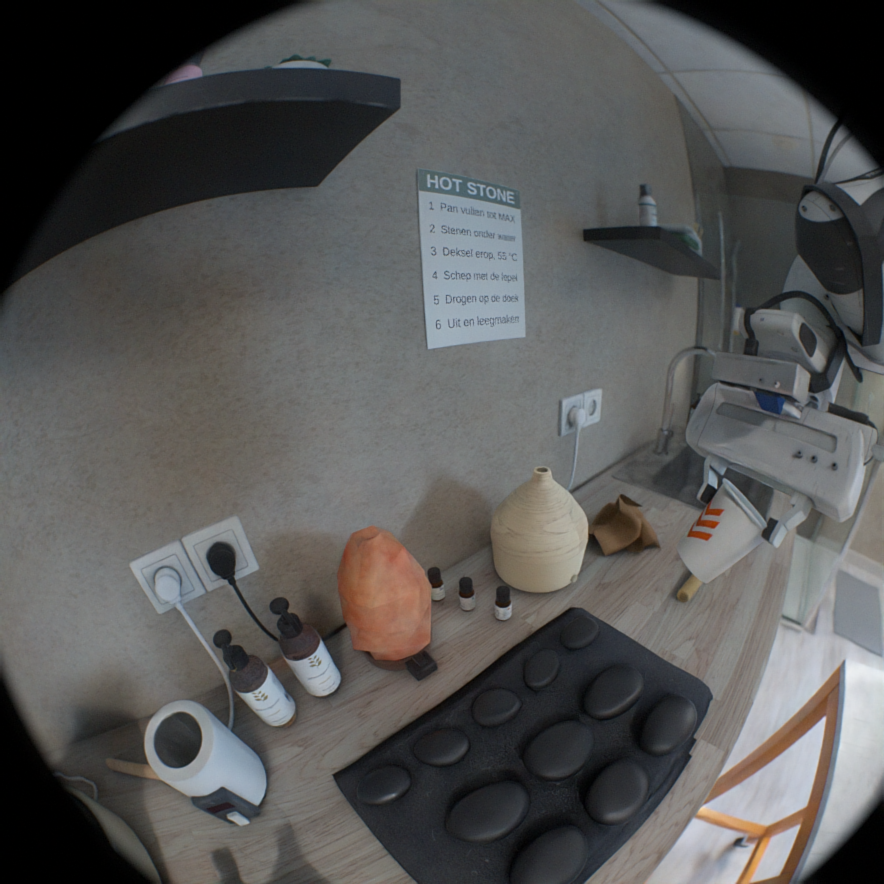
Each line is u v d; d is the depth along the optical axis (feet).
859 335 0.494
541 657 1.407
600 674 1.277
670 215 2.876
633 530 2.153
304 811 0.828
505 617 1.731
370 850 0.728
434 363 1.675
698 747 0.977
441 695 1.375
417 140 1.120
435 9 0.602
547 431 2.453
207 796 0.592
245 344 1.073
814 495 0.608
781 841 1.285
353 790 0.932
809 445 0.652
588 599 1.838
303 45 0.483
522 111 1.341
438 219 1.374
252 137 0.469
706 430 1.016
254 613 1.407
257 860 0.566
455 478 2.016
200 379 0.995
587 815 0.811
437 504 1.987
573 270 2.110
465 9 0.665
